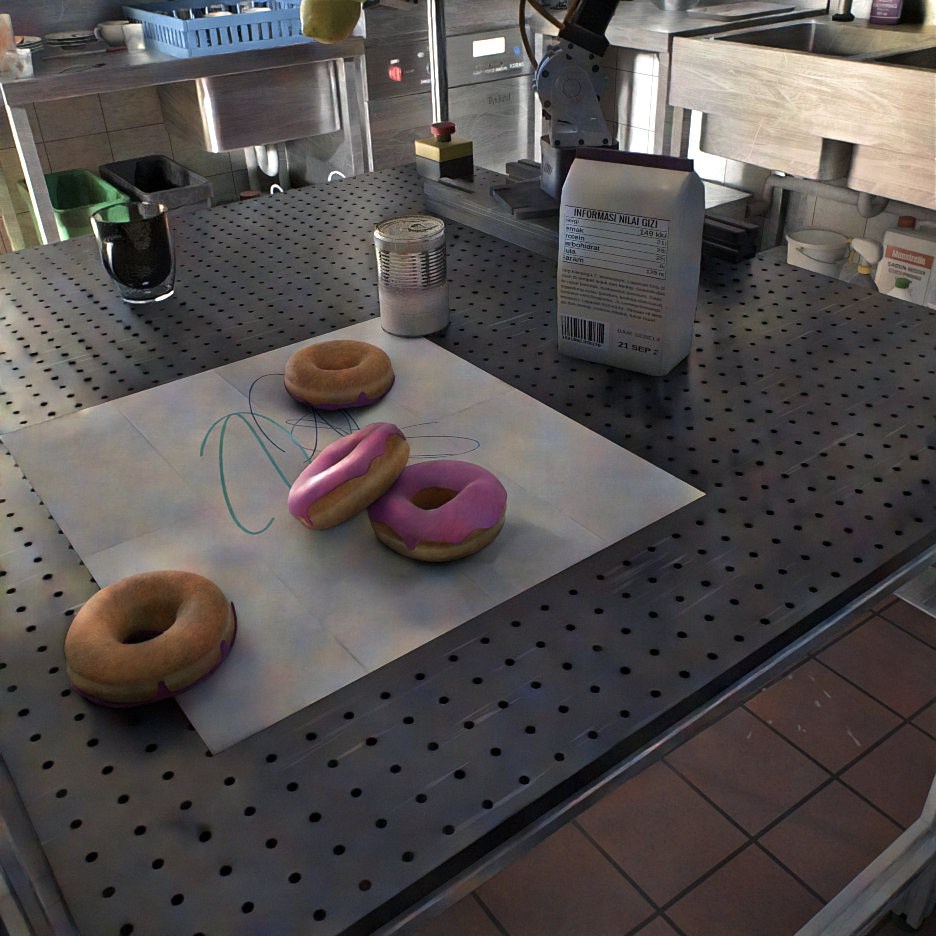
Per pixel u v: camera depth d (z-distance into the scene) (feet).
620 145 12.601
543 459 2.598
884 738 5.306
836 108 7.398
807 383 2.925
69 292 3.788
